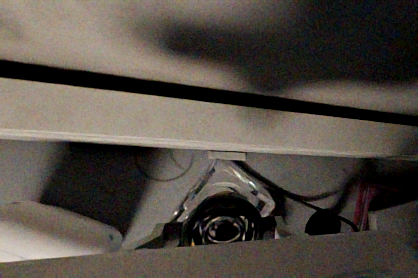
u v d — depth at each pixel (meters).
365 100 0.393
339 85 0.329
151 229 0.379
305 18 0.187
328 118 0.398
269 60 0.260
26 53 0.258
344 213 0.501
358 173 0.518
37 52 0.255
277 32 0.207
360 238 0.167
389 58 0.248
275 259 0.140
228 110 0.342
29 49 0.249
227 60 0.262
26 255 0.237
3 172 0.322
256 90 0.358
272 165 0.452
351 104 0.418
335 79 0.308
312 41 0.220
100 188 0.358
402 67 0.268
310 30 0.203
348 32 0.204
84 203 0.351
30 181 0.331
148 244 0.158
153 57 0.260
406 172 0.564
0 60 0.278
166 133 0.314
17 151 0.328
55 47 0.243
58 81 0.342
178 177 0.396
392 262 0.147
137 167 0.376
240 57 0.254
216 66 0.278
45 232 0.247
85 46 0.240
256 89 0.354
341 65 0.267
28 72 0.312
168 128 0.315
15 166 0.327
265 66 0.275
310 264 0.139
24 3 0.178
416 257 0.154
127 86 0.356
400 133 0.450
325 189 0.488
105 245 0.271
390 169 0.548
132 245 0.153
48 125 0.272
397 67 0.268
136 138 0.302
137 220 0.373
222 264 0.132
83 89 0.285
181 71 0.295
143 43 0.231
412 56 0.242
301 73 0.292
